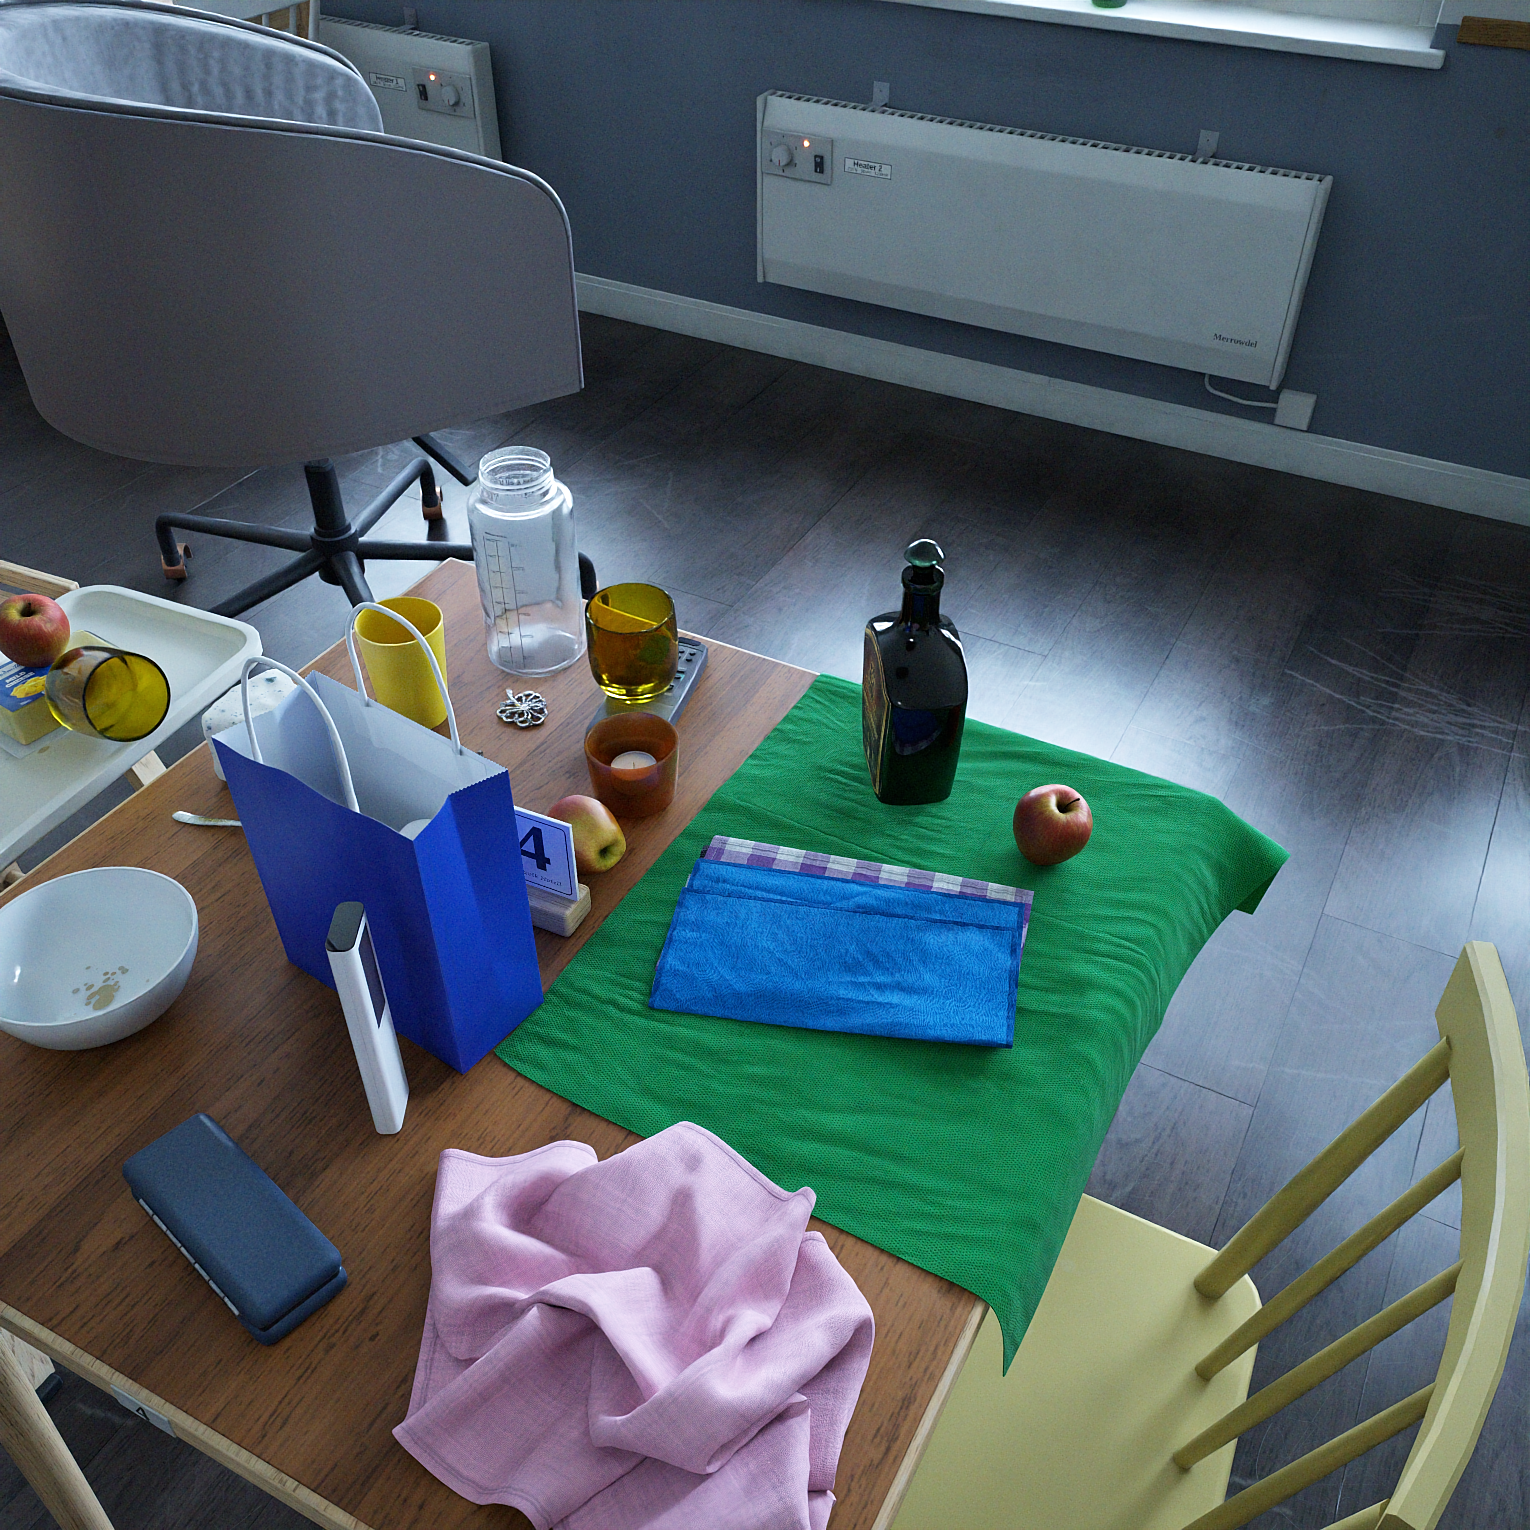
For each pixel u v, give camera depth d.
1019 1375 1.144
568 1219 0.899
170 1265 0.897
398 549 2.553
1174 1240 1.235
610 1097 0.992
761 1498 0.768
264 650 2.662
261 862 1.011
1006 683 2.597
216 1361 0.851
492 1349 0.810
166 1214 0.884
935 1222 0.920
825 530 2.995
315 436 2.031
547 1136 0.969
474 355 2.090
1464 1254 0.854
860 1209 0.927
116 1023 0.981
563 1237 0.901
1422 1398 0.803
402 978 0.981
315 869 0.955
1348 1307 1.686
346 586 2.466
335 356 1.978
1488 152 2.685
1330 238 2.889
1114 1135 1.863
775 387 3.497
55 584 1.470
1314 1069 1.945
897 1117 0.981
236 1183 0.898
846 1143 0.965
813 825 1.200
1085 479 3.161
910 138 3.078
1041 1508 1.068
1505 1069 0.879
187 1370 0.847
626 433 3.315
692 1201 0.904
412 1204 0.930
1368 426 3.059
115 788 2.368
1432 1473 0.697
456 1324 0.848
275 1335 0.851
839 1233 0.915
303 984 1.070
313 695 0.848
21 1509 1.512
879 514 3.045
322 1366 0.848
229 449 2.017
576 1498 0.778
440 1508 0.788
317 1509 0.791
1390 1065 1.951
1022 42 2.954
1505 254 2.764
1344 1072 1.942
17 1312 0.876
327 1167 0.951
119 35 2.203
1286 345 2.947
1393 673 2.624
